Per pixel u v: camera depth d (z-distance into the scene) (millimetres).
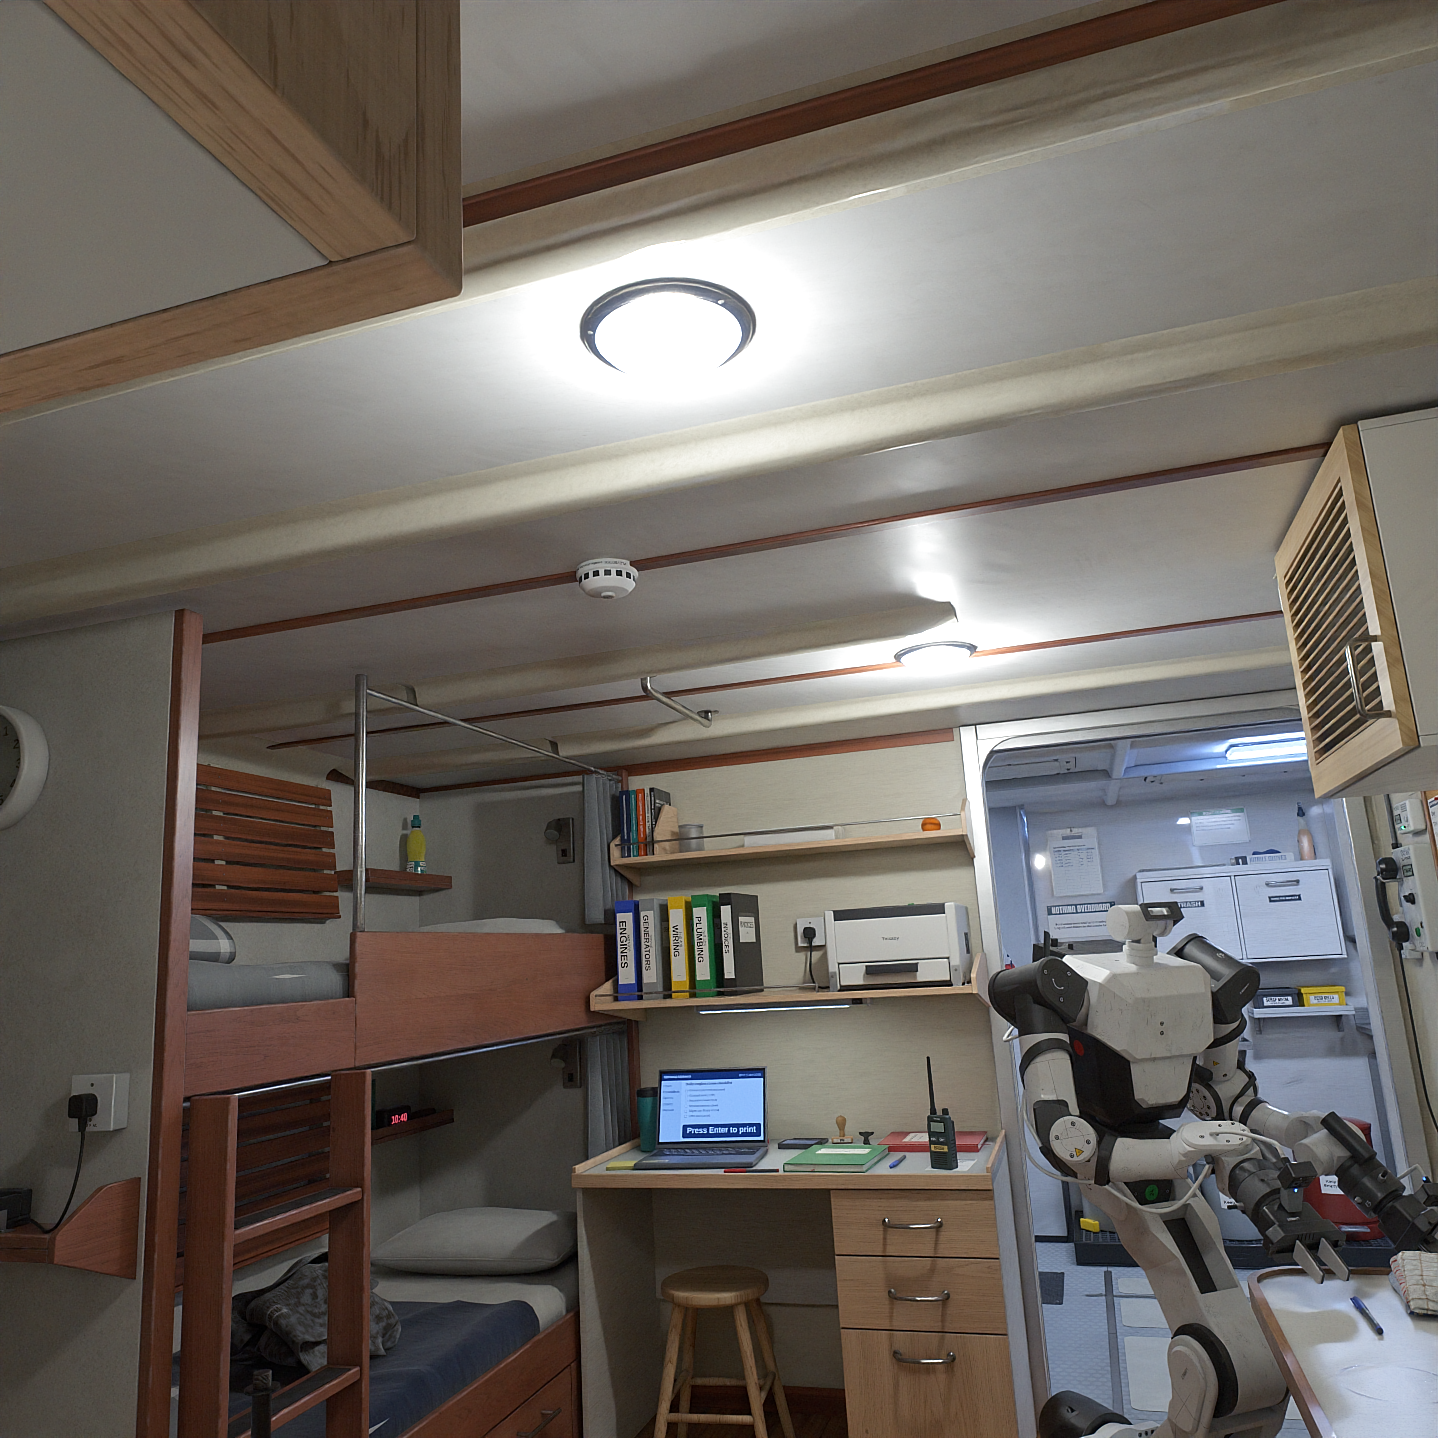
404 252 204
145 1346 1668
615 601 2072
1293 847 5088
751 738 3443
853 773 3538
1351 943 4947
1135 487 1664
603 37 812
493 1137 3662
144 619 1932
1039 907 5377
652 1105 3329
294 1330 2391
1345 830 3096
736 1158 3013
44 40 153
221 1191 1746
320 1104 3209
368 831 3673
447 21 225
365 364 1226
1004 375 1323
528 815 3839
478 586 1949
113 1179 1740
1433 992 2760
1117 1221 2115
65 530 1616
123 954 1814
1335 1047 4892
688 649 2385
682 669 2420
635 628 2246
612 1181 2954
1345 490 1505
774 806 3597
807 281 1121
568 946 3185
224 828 2995
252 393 1272
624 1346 3141
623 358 1191
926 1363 2609
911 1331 2677
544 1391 2759
